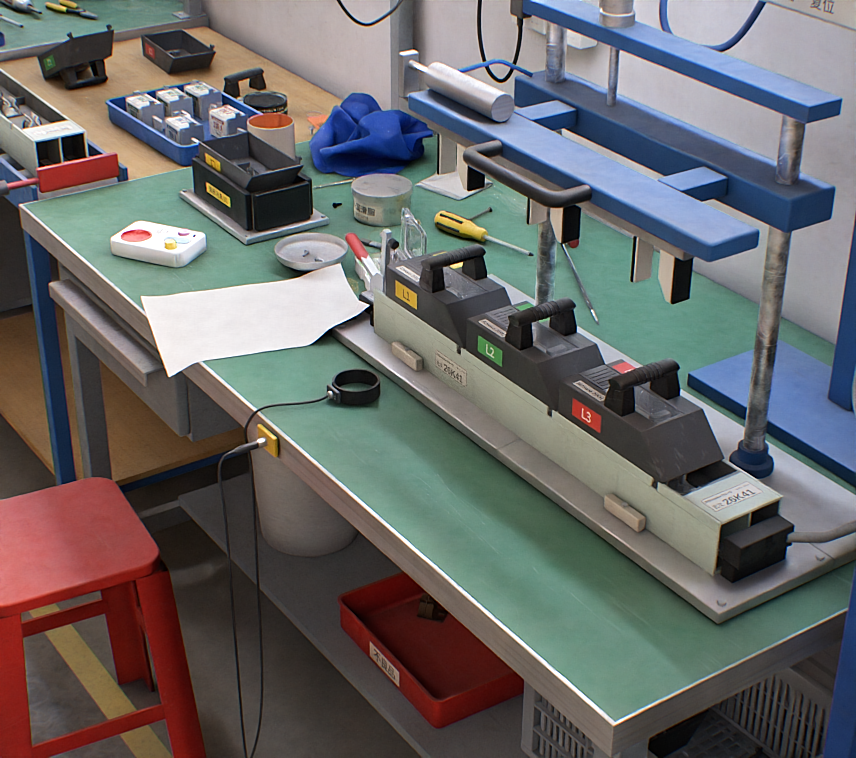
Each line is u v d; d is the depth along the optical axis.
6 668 2.234
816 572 1.674
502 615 1.619
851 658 1.593
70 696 2.704
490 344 1.895
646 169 2.391
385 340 2.111
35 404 3.158
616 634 1.593
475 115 1.849
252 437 2.629
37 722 2.645
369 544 2.762
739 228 1.567
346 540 2.744
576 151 1.749
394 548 1.754
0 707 2.253
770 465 1.825
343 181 2.636
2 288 3.643
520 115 1.855
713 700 1.556
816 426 1.920
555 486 1.803
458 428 1.937
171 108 2.901
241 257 2.379
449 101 1.891
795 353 2.085
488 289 1.996
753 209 1.670
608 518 1.748
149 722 2.393
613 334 2.171
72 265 2.408
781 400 1.975
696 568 1.667
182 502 2.881
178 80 3.165
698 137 1.778
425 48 2.808
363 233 2.462
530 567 1.693
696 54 1.722
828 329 2.161
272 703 2.693
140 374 2.269
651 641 1.584
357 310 2.171
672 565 1.671
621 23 1.805
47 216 2.508
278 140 2.651
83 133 2.650
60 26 3.414
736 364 2.056
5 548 2.313
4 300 3.589
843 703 1.623
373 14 2.922
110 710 2.673
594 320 2.207
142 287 2.285
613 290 2.292
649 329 2.185
